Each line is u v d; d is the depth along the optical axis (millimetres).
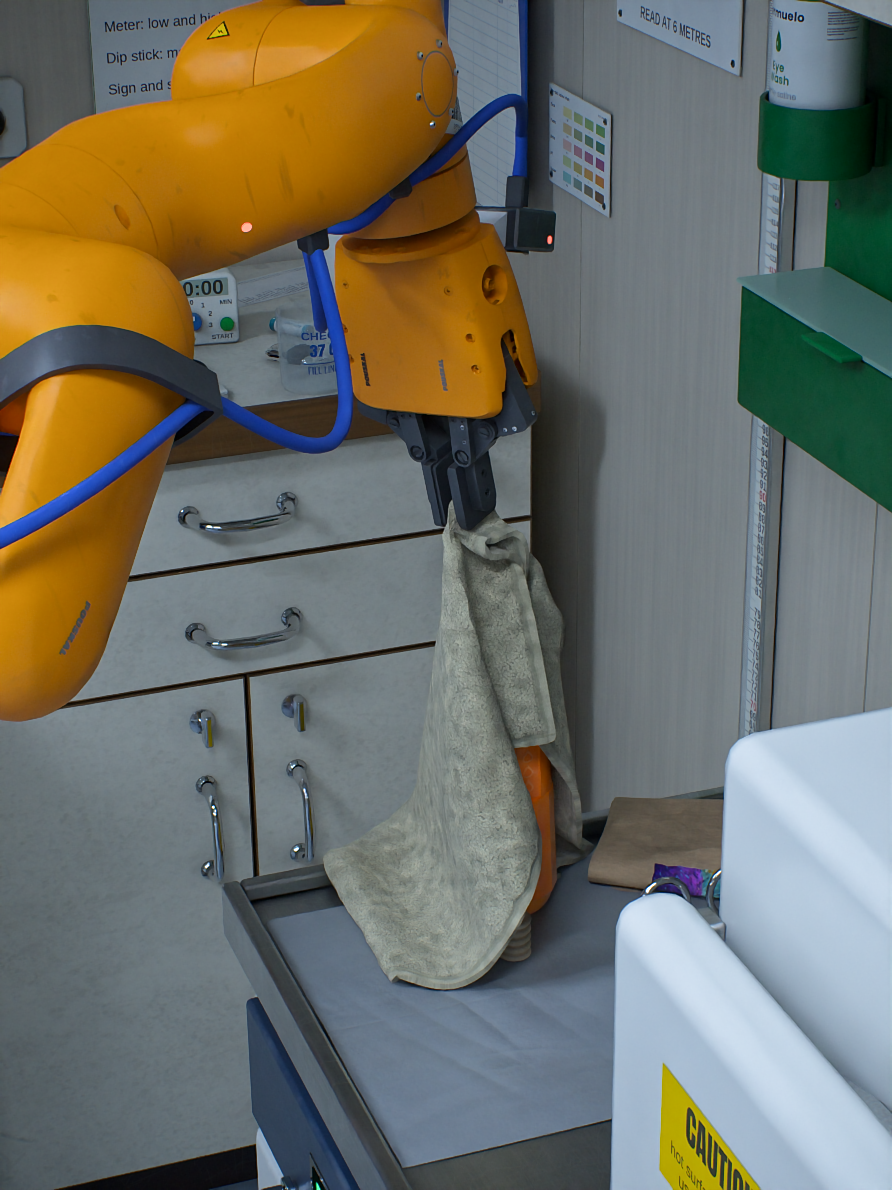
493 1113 1314
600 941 1466
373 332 1335
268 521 2290
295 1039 1384
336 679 2432
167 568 2322
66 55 2592
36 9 2563
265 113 1097
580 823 1496
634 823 1550
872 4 1199
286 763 2450
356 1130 1285
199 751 2410
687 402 2255
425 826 1534
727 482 2200
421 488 2383
